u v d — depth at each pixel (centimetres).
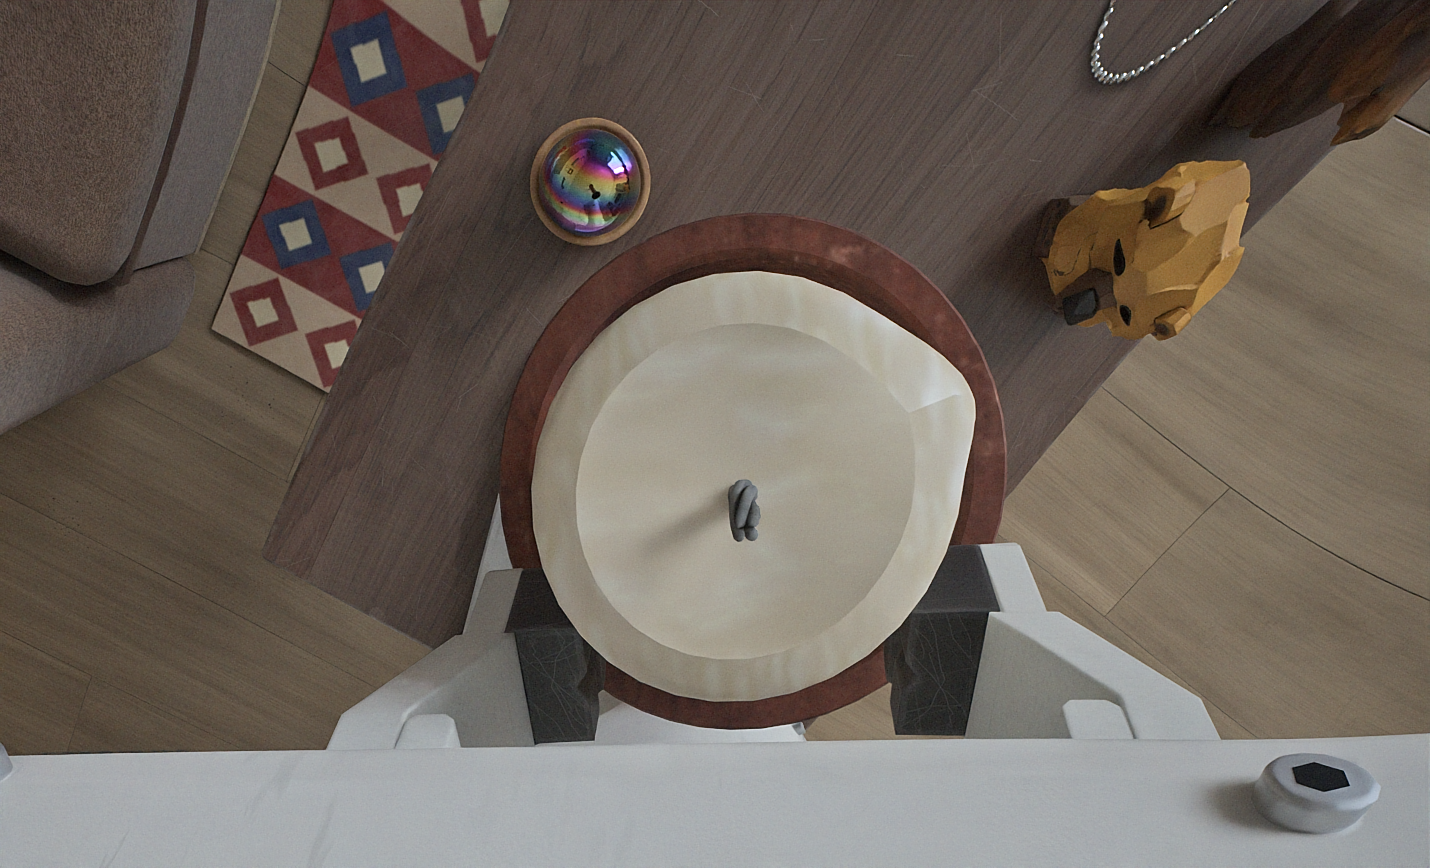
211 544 120.8
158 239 83.4
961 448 8.5
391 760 9.0
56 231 65.5
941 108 45.0
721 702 14.7
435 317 53.0
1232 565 110.2
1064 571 113.1
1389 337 97.6
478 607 12.2
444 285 52.0
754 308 8.1
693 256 12.5
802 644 9.0
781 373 8.3
